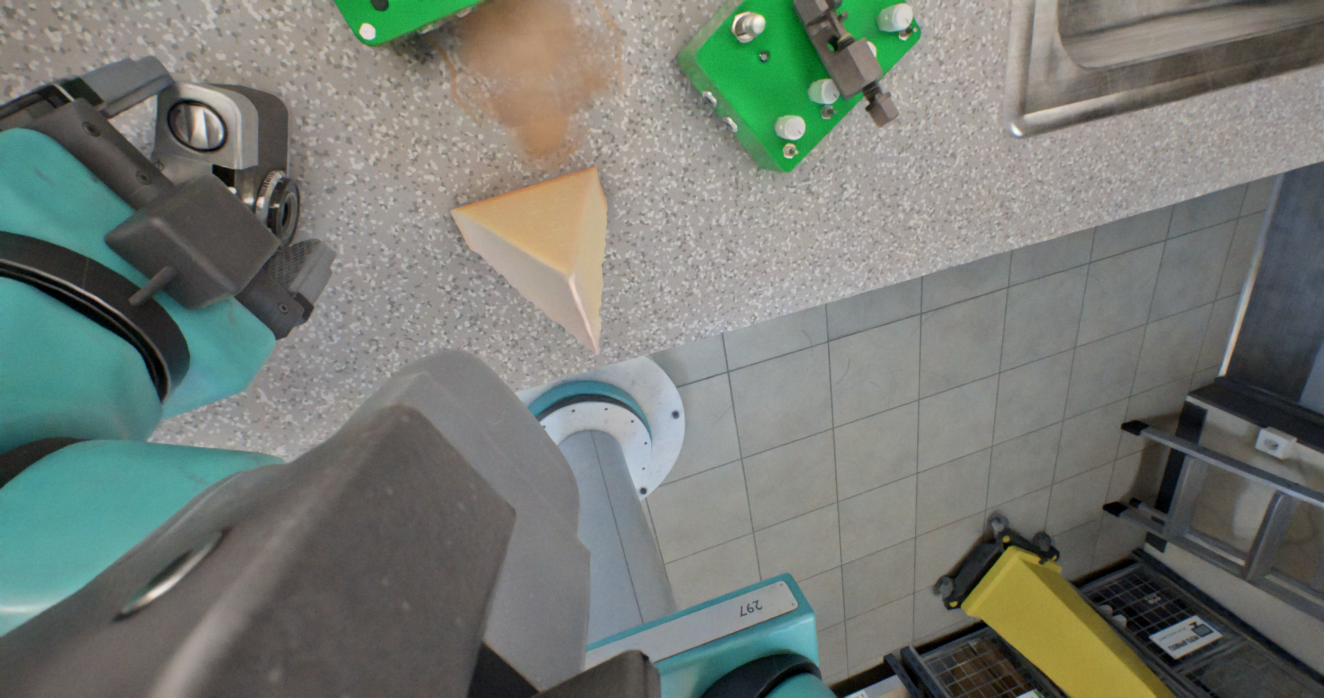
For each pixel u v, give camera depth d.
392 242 0.335
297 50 0.287
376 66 0.299
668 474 1.599
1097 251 1.725
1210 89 0.460
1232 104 0.478
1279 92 0.487
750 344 1.502
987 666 2.318
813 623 0.723
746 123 0.331
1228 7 0.606
